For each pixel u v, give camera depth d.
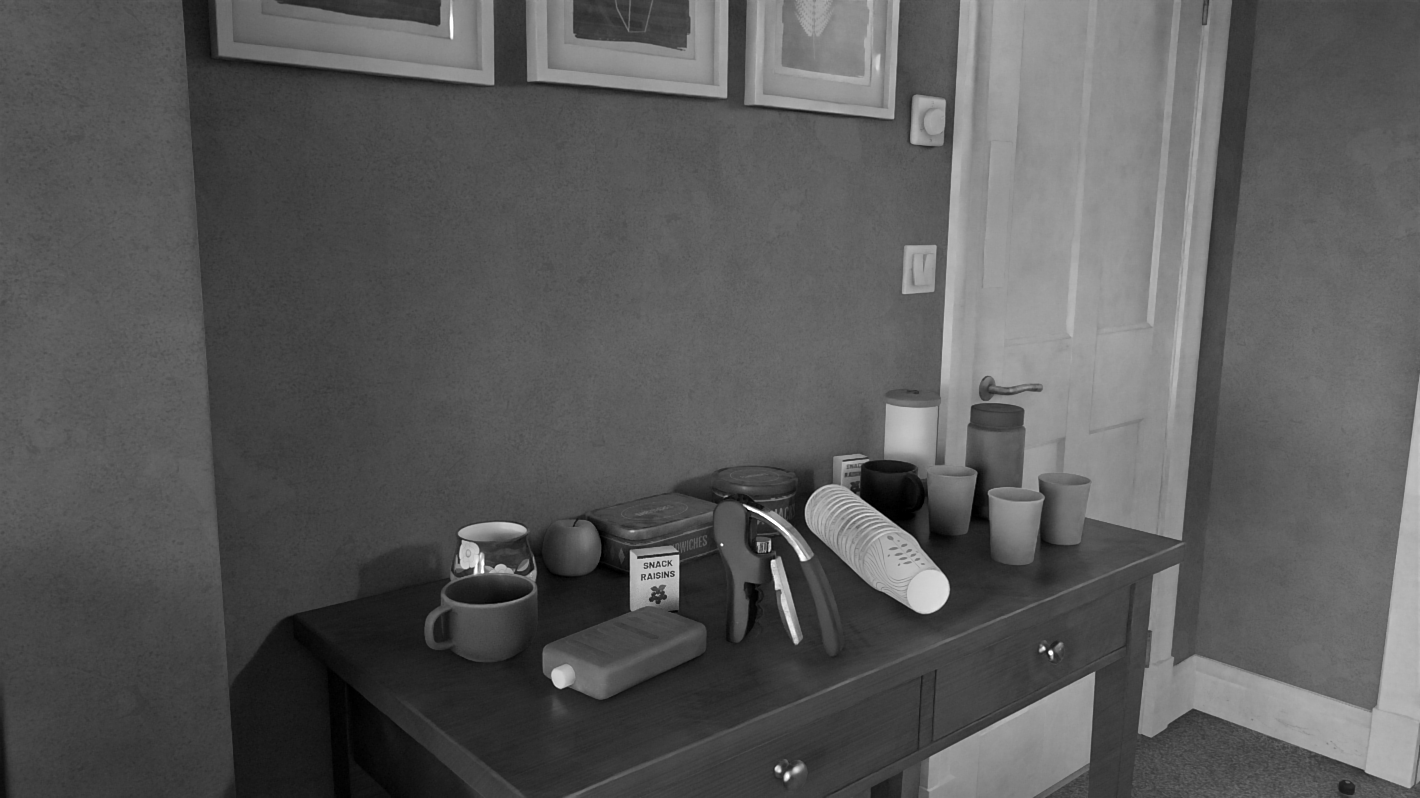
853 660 1.131
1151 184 2.474
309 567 1.269
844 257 1.805
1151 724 2.790
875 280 1.866
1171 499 2.709
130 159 0.980
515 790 0.874
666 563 1.242
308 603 1.275
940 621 1.242
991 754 2.341
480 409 1.390
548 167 1.406
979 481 1.648
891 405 1.767
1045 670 1.413
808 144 1.713
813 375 1.796
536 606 1.132
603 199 1.470
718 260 1.622
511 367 1.412
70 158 0.949
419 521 1.355
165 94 0.991
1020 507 1.420
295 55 1.155
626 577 1.374
